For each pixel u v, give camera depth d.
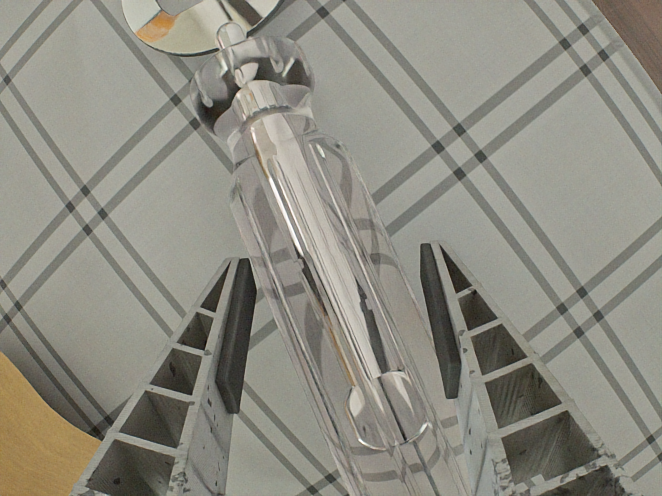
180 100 0.123
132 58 0.123
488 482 0.061
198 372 0.076
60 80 0.125
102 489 0.062
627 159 0.117
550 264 0.122
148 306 0.131
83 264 0.131
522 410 0.077
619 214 0.119
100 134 0.126
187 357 0.081
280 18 0.119
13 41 0.124
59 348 0.135
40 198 0.130
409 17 0.116
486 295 0.085
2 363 0.126
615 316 0.122
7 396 0.125
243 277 0.098
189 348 0.080
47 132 0.127
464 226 0.122
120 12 0.121
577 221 0.120
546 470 0.071
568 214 0.120
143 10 0.113
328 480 0.134
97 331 0.134
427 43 0.117
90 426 0.138
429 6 0.116
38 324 0.135
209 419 0.073
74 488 0.058
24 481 0.136
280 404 0.132
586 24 0.113
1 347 0.137
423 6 0.116
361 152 0.122
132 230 0.129
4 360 0.126
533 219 0.121
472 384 0.069
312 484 0.135
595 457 0.057
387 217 0.123
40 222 0.131
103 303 0.132
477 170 0.120
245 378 0.132
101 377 0.136
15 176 0.129
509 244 0.122
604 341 0.123
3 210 0.131
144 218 0.128
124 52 0.123
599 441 0.057
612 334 0.123
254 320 0.129
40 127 0.127
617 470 0.053
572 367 0.125
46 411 0.123
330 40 0.119
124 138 0.126
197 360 0.080
